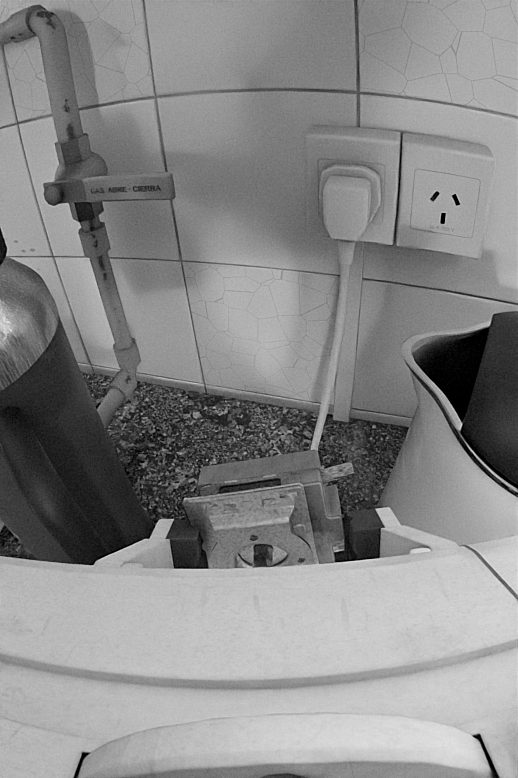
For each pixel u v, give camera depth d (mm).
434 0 197
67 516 175
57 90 260
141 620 77
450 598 77
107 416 413
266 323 424
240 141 310
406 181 259
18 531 241
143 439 456
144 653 68
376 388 439
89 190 288
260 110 289
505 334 198
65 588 87
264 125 297
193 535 133
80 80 297
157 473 425
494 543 94
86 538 190
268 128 298
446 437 181
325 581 89
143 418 476
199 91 290
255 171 325
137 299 448
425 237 281
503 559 86
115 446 451
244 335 441
